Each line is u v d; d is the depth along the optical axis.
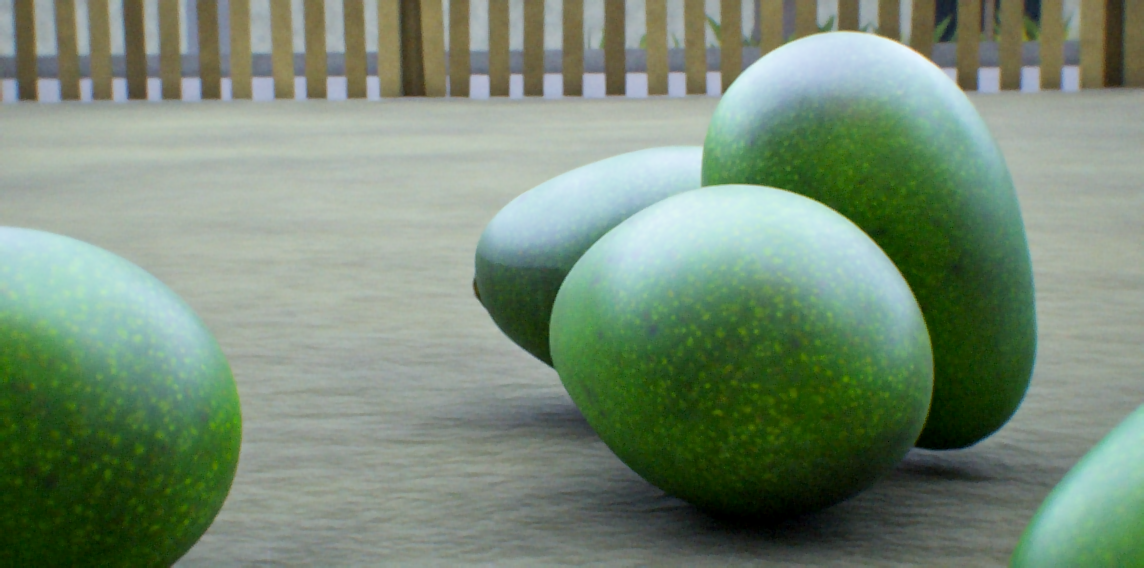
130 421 0.321
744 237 0.386
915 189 0.430
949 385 0.442
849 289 0.382
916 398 0.389
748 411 0.377
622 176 0.505
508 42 3.884
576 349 0.413
